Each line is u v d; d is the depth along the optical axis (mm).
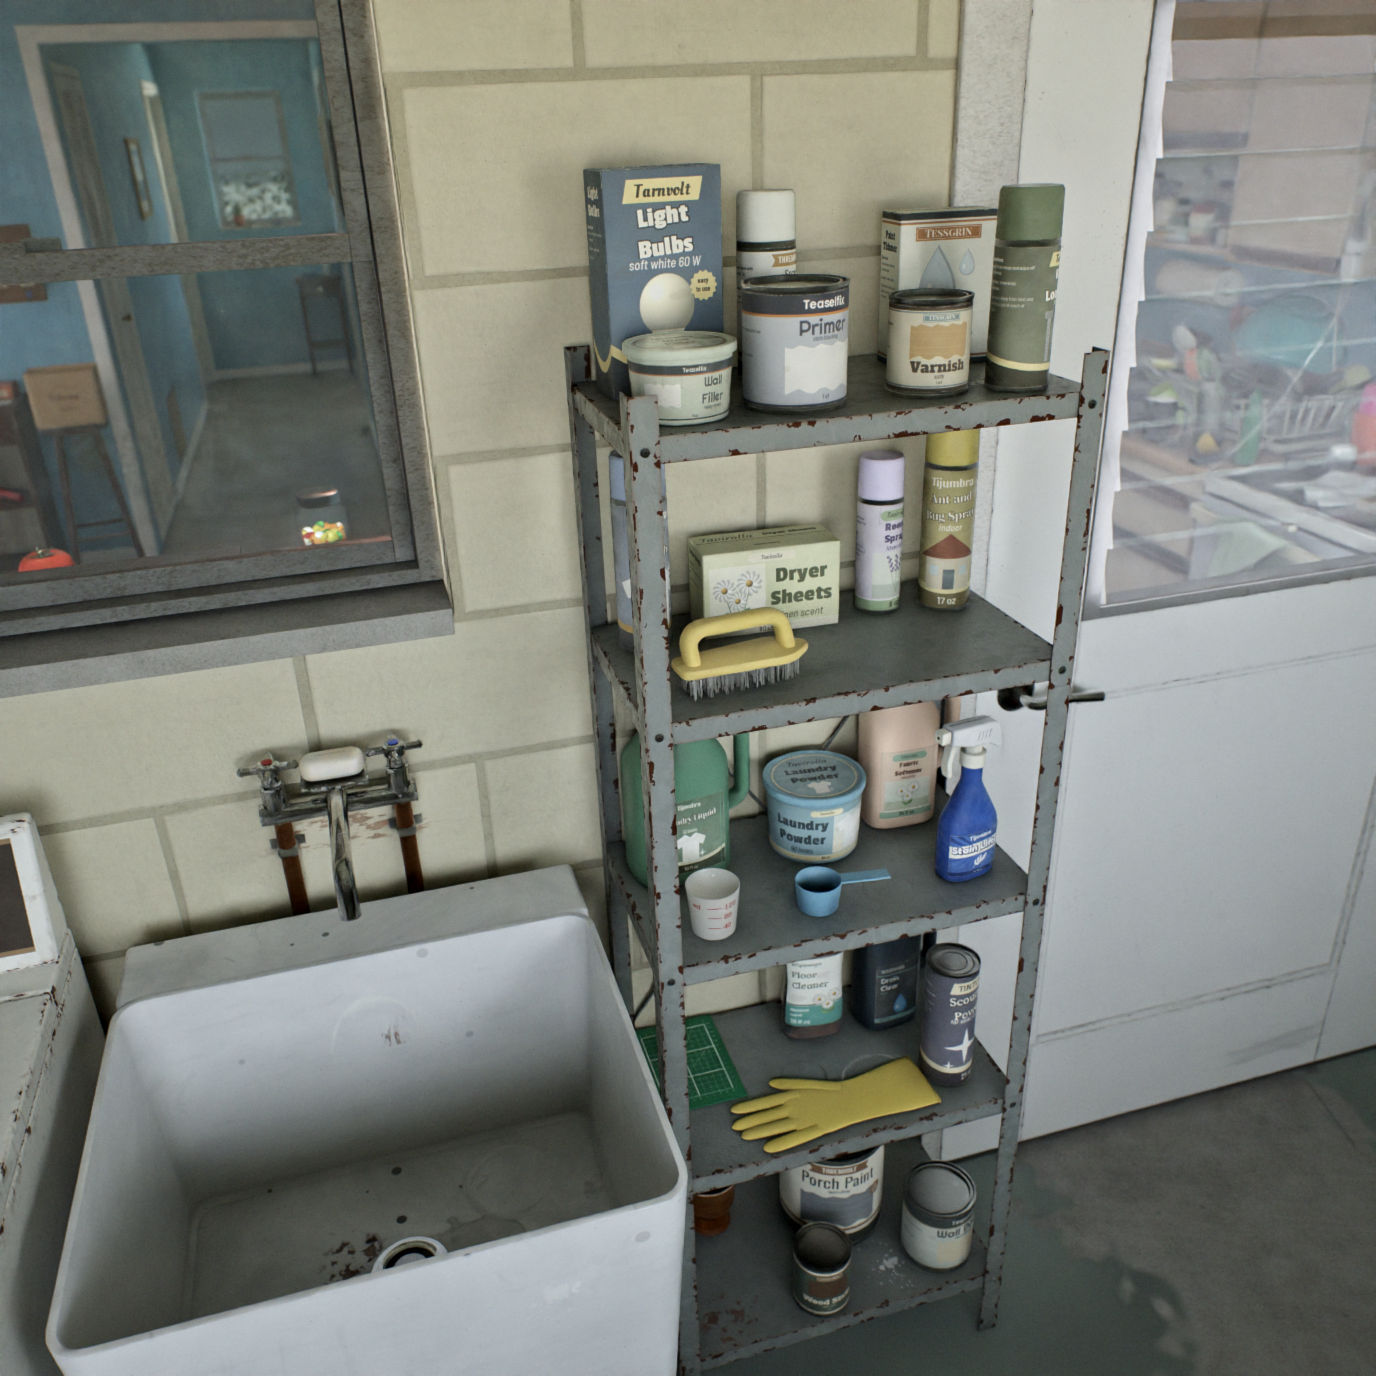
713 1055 1783
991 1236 1806
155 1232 1323
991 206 1458
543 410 1419
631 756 1524
